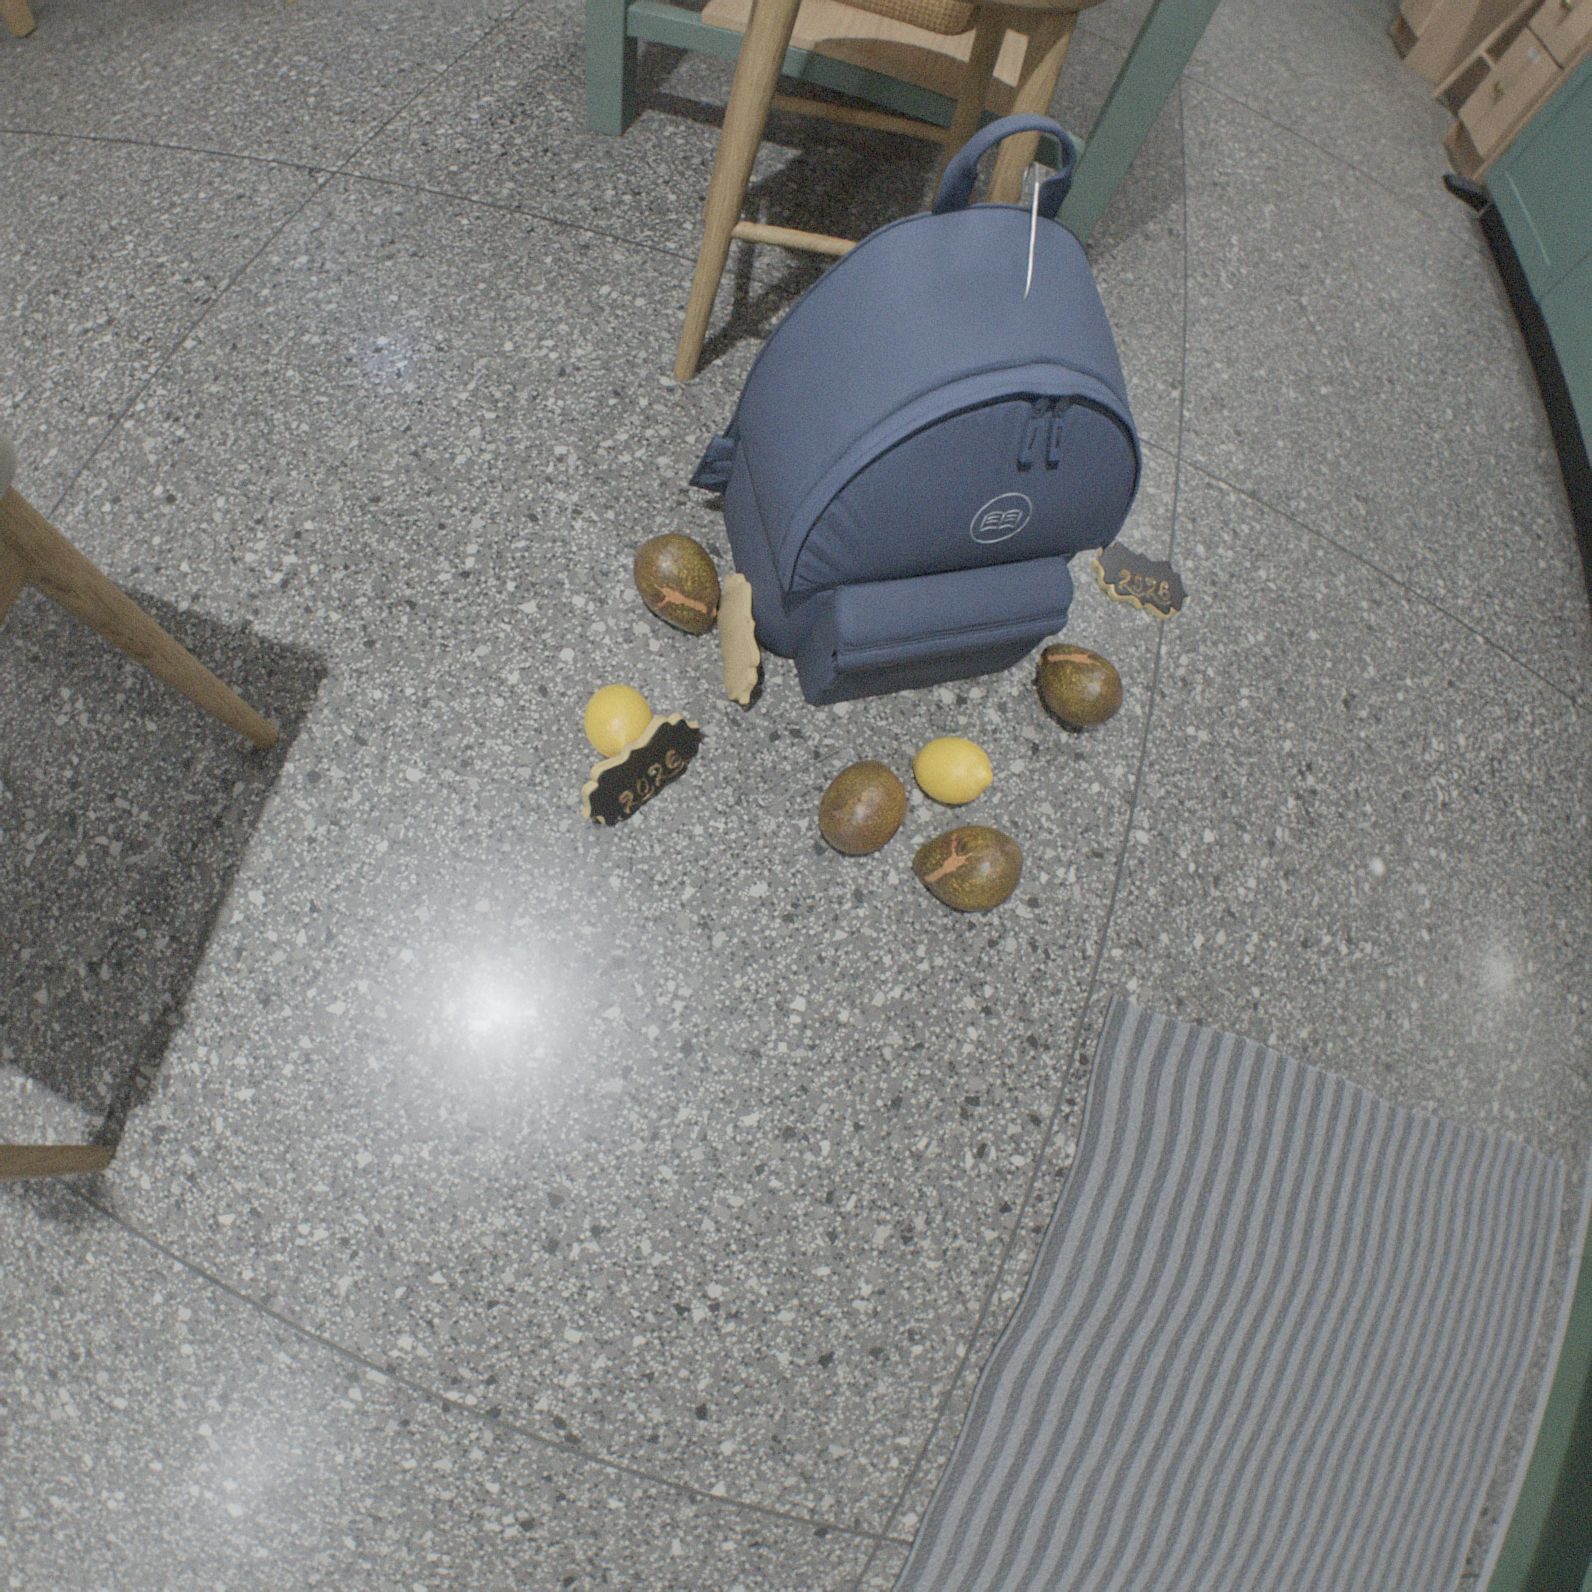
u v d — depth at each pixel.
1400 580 0.872
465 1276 0.592
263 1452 0.522
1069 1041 0.675
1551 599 0.893
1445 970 0.702
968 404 0.489
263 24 1.165
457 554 0.803
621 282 0.938
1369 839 0.750
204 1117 0.619
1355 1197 0.616
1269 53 1.407
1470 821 0.763
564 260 0.948
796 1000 0.681
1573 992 0.693
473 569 0.799
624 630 0.784
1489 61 1.288
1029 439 0.512
